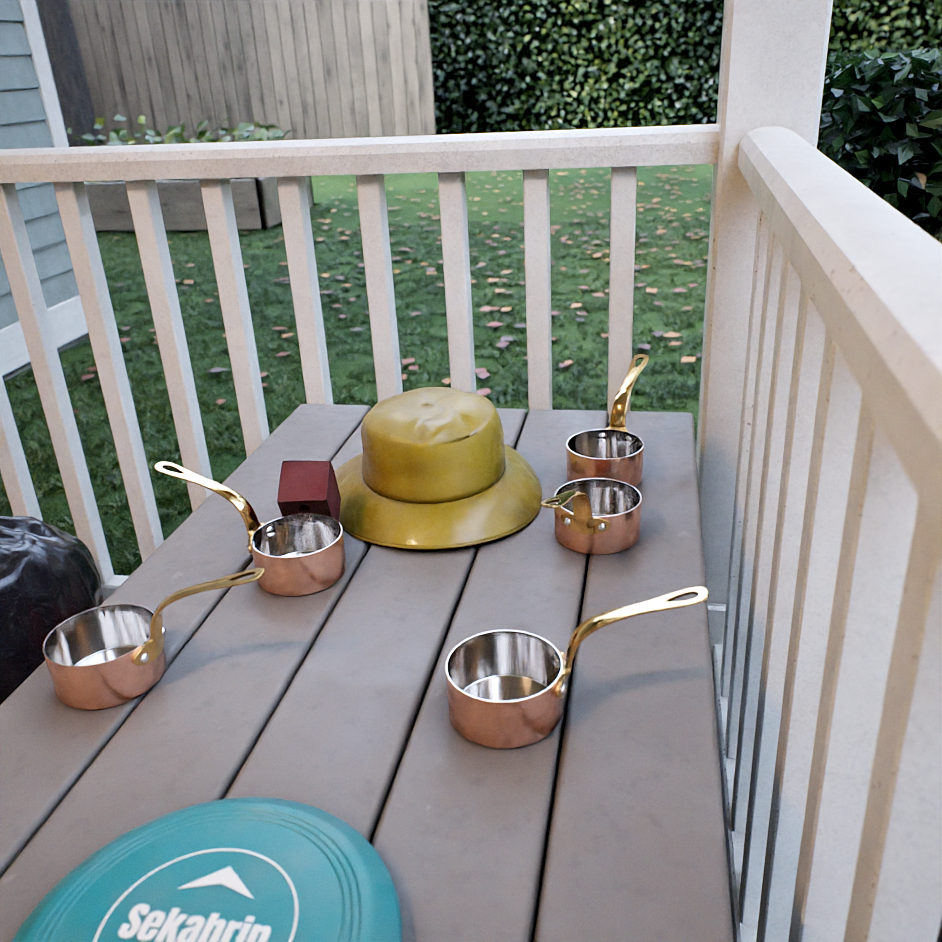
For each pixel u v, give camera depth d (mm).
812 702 727
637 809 618
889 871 452
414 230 5852
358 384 3165
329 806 635
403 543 948
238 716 726
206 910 529
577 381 3114
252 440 1560
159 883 549
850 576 533
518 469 1041
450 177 1310
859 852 488
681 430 1206
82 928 524
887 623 540
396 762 676
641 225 5557
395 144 1293
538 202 1301
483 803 630
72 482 1671
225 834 581
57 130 3697
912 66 1293
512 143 1260
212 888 543
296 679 766
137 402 3156
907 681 409
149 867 560
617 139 1232
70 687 734
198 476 917
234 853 566
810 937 656
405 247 5318
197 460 1599
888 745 437
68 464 1656
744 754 1083
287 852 565
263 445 1232
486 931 539
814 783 618
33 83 3559
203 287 4622
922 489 331
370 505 987
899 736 420
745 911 1012
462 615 839
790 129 1162
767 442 927
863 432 510
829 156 1384
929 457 324
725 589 1458
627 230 1294
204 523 1033
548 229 1326
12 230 1479
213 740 702
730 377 1311
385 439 961
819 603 689
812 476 664
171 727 719
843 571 548
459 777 653
